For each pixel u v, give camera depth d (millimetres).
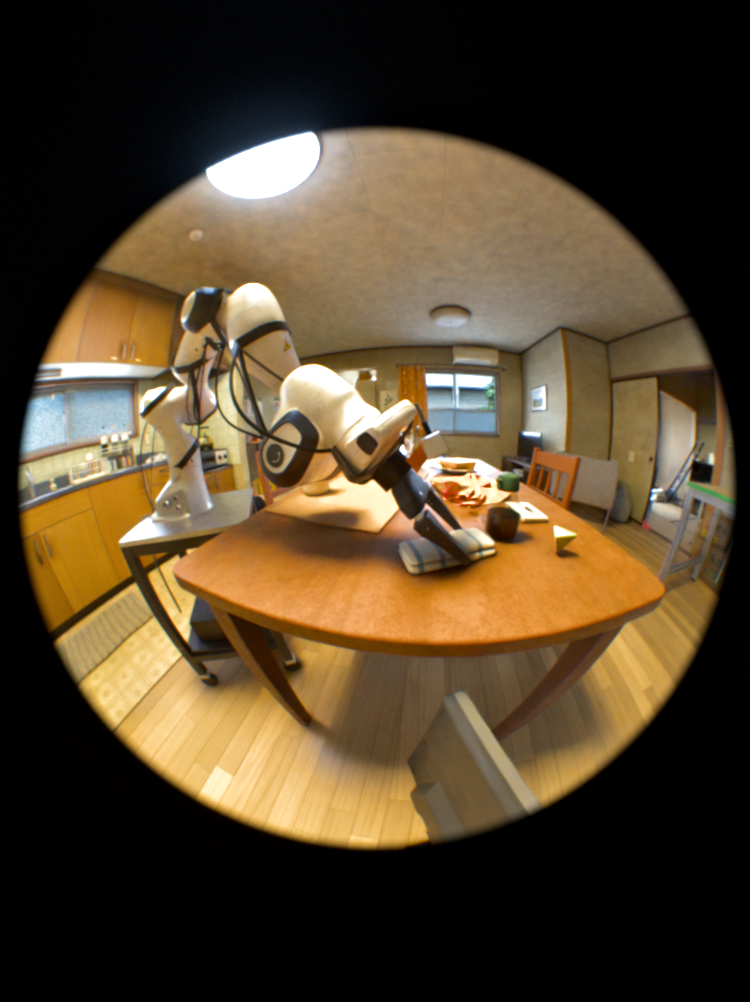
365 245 1031
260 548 310
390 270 1370
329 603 207
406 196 538
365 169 331
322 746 363
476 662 663
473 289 1528
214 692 458
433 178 370
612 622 122
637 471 1476
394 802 181
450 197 498
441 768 131
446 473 835
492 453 3642
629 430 1560
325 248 1026
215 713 375
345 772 281
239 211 448
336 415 258
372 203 606
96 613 474
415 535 354
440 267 1269
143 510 1015
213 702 416
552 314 1544
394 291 1728
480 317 2094
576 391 1940
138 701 239
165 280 719
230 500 651
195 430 1925
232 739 304
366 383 3728
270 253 950
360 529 371
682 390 1156
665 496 1804
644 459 1345
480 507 465
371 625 179
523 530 341
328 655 745
